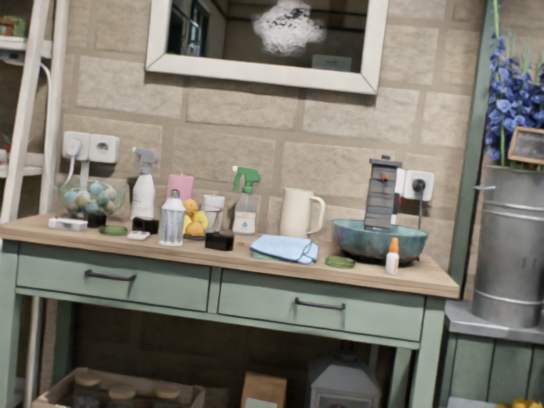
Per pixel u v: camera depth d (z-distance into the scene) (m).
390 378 1.940
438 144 1.913
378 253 1.591
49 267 1.580
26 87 1.778
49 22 2.012
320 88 1.905
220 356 2.029
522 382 1.640
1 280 1.596
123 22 1.986
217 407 2.040
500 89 1.608
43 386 2.097
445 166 1.916
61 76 1.975
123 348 2.062
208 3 1.936
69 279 1.577
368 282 1.481
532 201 1.602
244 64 1.920
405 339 1.514
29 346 2.022
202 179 1.996
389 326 1.503
